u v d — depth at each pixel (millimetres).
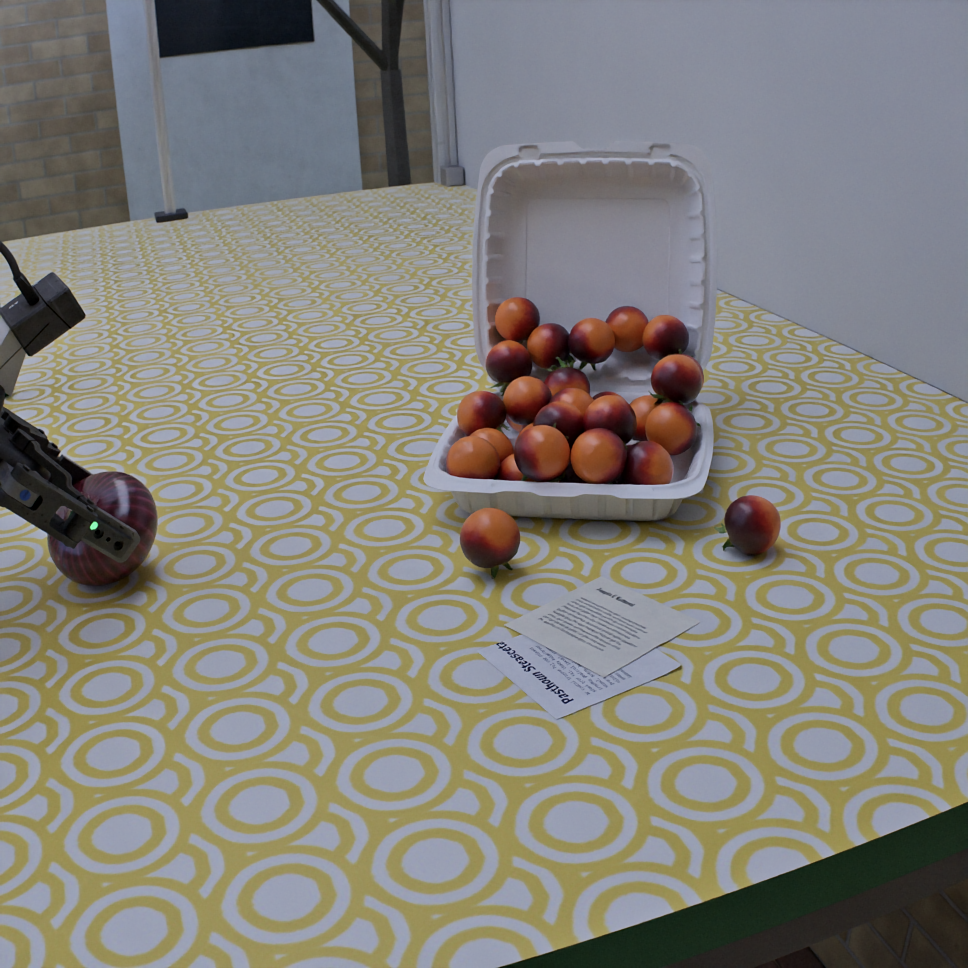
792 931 488
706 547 731
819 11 1037
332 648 641
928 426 906
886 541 723
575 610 664
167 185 2019
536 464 744
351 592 701
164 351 1221
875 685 575
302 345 1206
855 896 495
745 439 898
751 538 698
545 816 499
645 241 928
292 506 824
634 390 915
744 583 685
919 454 853
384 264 1551
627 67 1447
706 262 894
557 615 661
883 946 1304
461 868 470
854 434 897
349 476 870
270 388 1078
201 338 1259
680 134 1352
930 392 982
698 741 543
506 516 700
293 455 916
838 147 1060
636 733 553
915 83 931
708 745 540
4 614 691
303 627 664
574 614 660
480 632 650
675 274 925
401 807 510
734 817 489
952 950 1161
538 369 936
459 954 424
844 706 560
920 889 512
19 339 627
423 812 506
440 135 2162
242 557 752
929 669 584
